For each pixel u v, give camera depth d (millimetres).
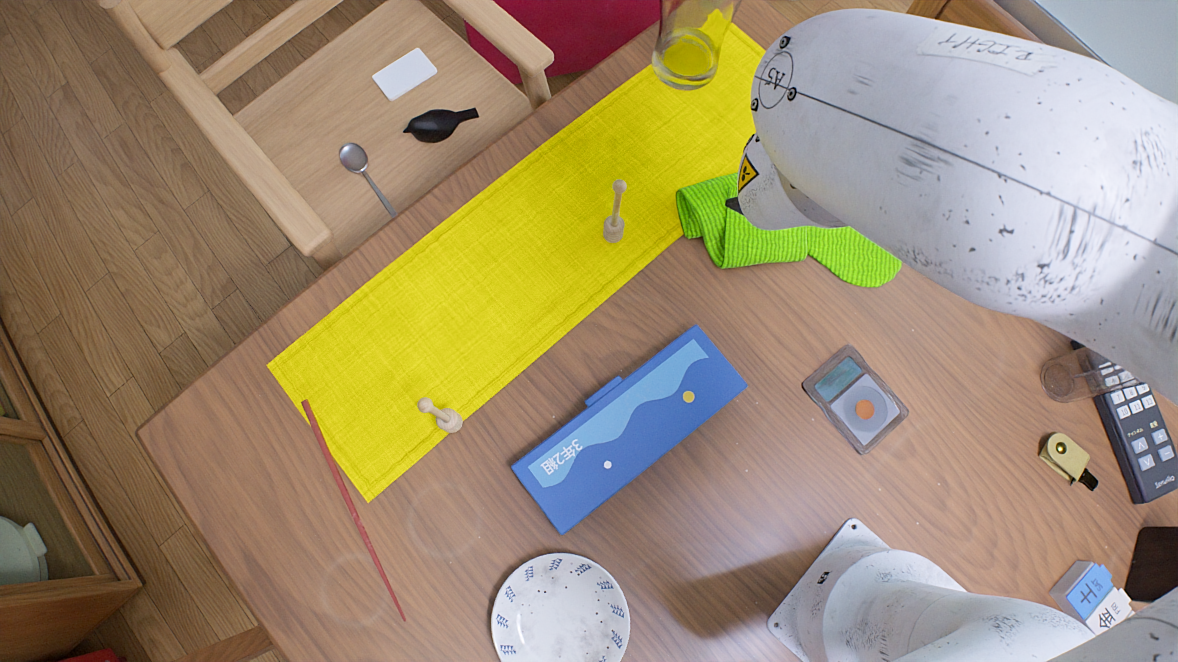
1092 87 154
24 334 1337
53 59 1551
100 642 1160
